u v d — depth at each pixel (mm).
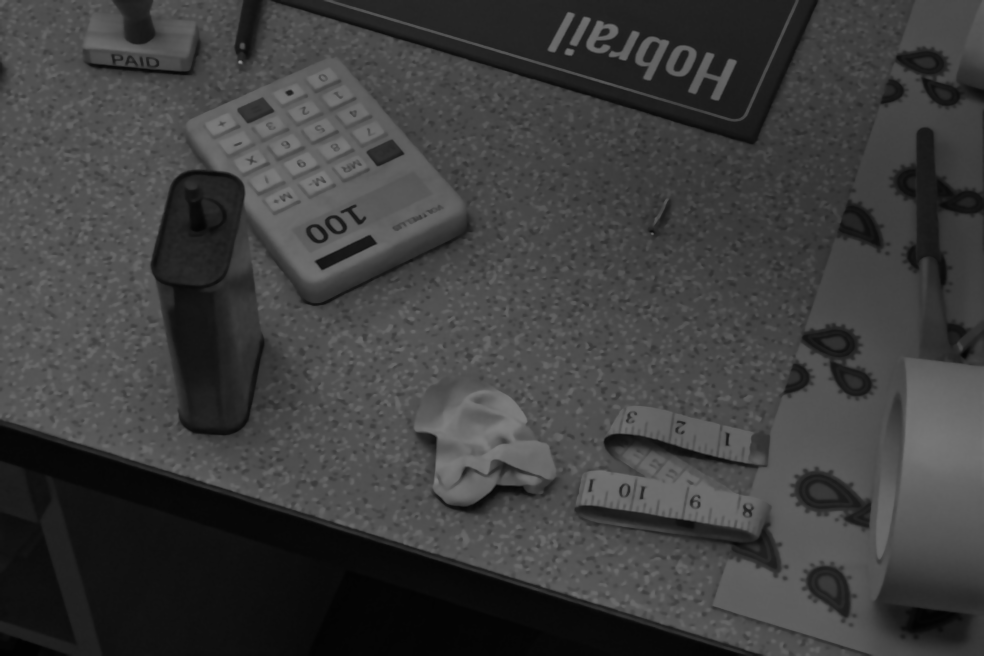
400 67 1262
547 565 1064
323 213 1172
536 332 1149
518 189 1207
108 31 1254
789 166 1219
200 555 1563
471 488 1072
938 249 1166
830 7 1294
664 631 1045
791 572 1061
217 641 1667
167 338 1054
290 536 1098
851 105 1247
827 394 1124
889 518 1056
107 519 1354
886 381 1130
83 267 1173
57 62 1262
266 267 1173
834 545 1070
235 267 1041
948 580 982
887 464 1062
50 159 1218
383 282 1168
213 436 1108
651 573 1062
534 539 1073
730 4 1290
